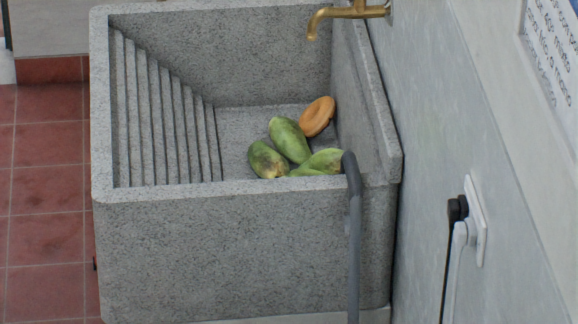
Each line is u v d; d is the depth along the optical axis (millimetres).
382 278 2887
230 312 2893
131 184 2839
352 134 3072
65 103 4382
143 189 2730
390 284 2924
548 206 1799
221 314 2894
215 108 3384
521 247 1915
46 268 3806
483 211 2116
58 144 4223
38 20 4341
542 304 1828
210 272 2826
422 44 2494
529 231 1871
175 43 3270
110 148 2828
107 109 2928
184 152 3101
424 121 2513
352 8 2764
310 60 3337
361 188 2702
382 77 2913
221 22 3251
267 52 3311
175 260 2798
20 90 4433
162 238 2763
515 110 1931
